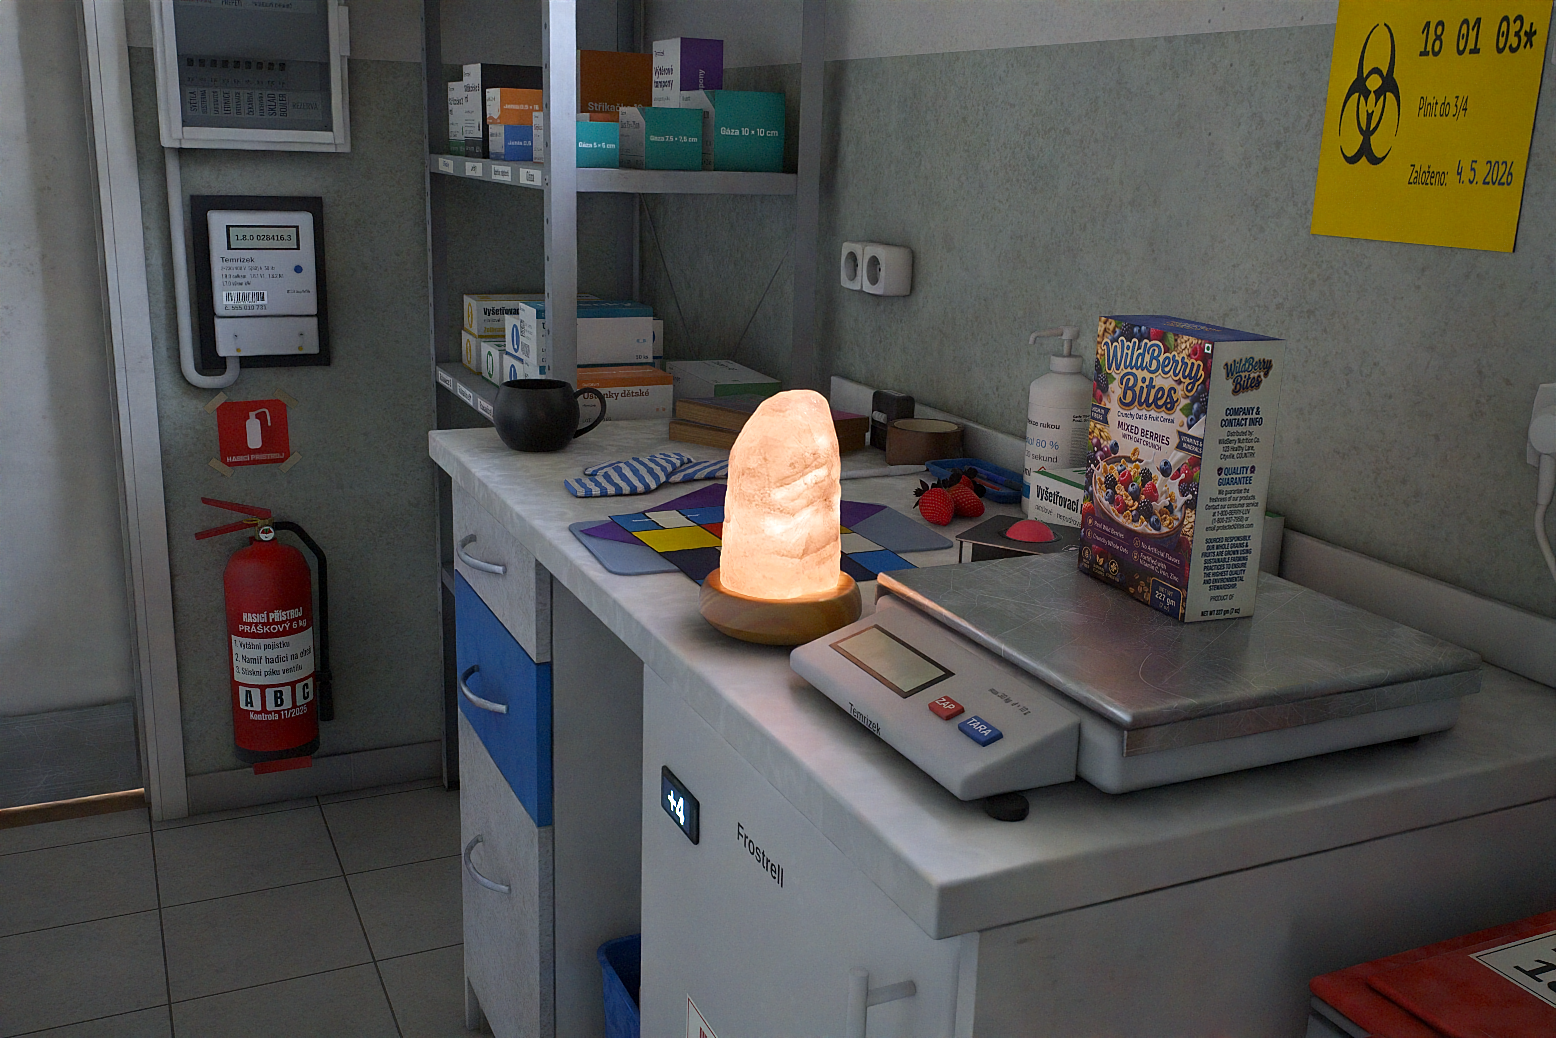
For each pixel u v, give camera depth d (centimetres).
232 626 260.1
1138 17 149.7
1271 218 135.2
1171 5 145.1
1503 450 114.8
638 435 192.8
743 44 237.8
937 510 151.1
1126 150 153.0
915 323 195.1
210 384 257.3
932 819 85.9
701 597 116.3
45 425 263.0
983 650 100.2
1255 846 88.5
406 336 273.4
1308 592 110.6
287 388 266.5
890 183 198.2
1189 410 100.0
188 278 254.9
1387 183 122.7
